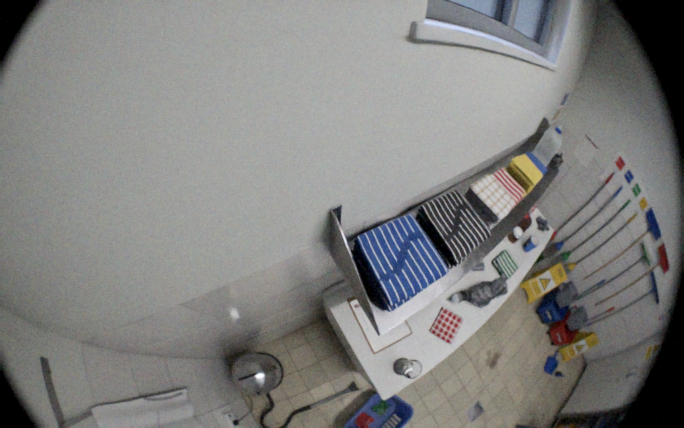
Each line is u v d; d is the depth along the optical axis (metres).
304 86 0.252
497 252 1.189
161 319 0.539
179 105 0.191
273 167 0.336
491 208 0.627
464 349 1.606
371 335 0.988
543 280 1.570
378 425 1.295
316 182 0.415
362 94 0.301
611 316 0.765
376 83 0.294
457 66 0.321
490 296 0.929
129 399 0.447
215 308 0.652
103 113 0.137
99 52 0.089
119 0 0.062
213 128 0.237
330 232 0.597
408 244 0.570
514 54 0.322
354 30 0.211
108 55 0.099
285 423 1.310
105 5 0.054
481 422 1.127
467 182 0.833
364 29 0.214
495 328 1.666
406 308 0.581
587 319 1.058
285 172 0.357
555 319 1.349
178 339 0.749
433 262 0.536
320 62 0.233
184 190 0.280
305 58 0.221
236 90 0.215
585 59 0.556
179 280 0.435
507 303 1.787
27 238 0.115
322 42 0.211
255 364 1.289
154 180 0.239
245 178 0.325
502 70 0.376
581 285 1.306
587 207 1.154
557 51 0.396
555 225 1.626
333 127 0.329
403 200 0.678
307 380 1.563
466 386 1.395
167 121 0.196
